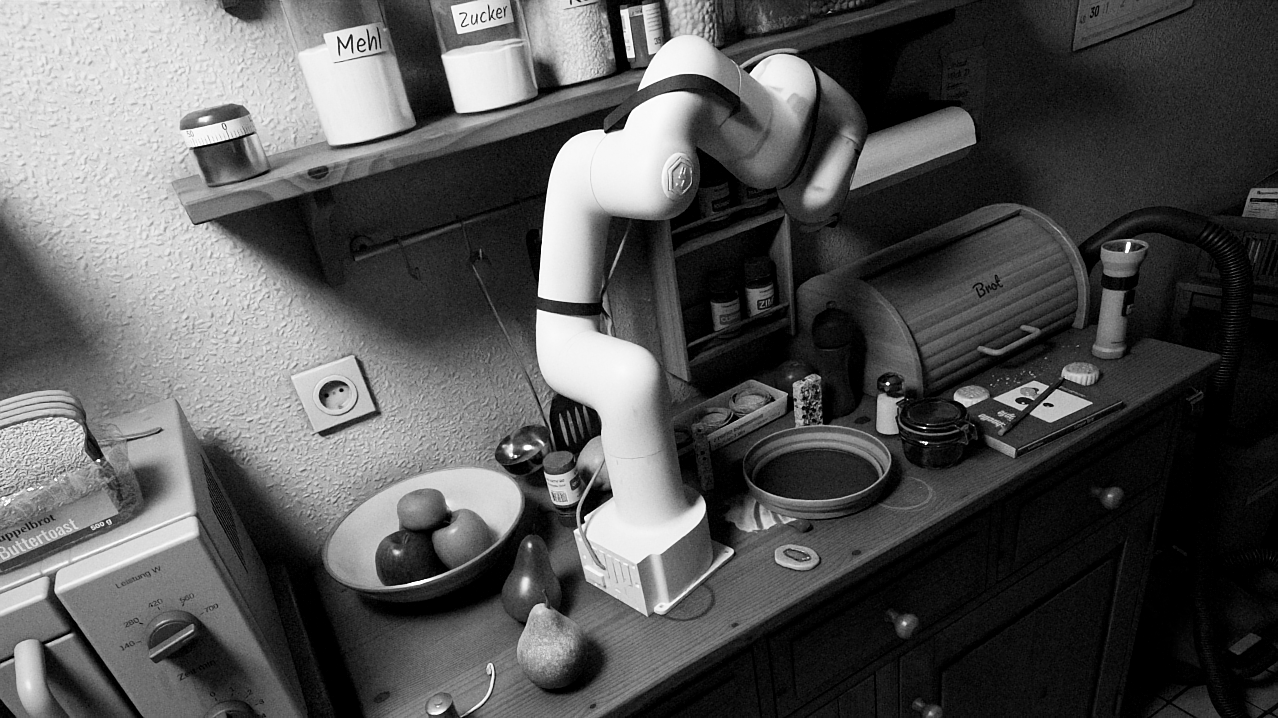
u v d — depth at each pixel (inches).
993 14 51.05
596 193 30.23
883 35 45.50
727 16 42.21
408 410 41.74
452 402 42.78
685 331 48.65
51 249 31.88
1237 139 69.39
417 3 34.89
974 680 45.83
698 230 45.40
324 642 44.59
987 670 46.14
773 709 37.25
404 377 40.95
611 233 43.64
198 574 24.55
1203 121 66.15
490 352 42.76
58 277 32.33
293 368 38.13
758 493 38.38
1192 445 65.52
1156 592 63.47
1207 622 58.60
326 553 37.34
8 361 32.59
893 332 42.92
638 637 33.09
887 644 39.75
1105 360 45.01
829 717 39.77
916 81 50.06
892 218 53.50
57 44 29.76
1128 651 54.97
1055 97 56.71
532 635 30.16
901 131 45.27
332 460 40.78
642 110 28.28
